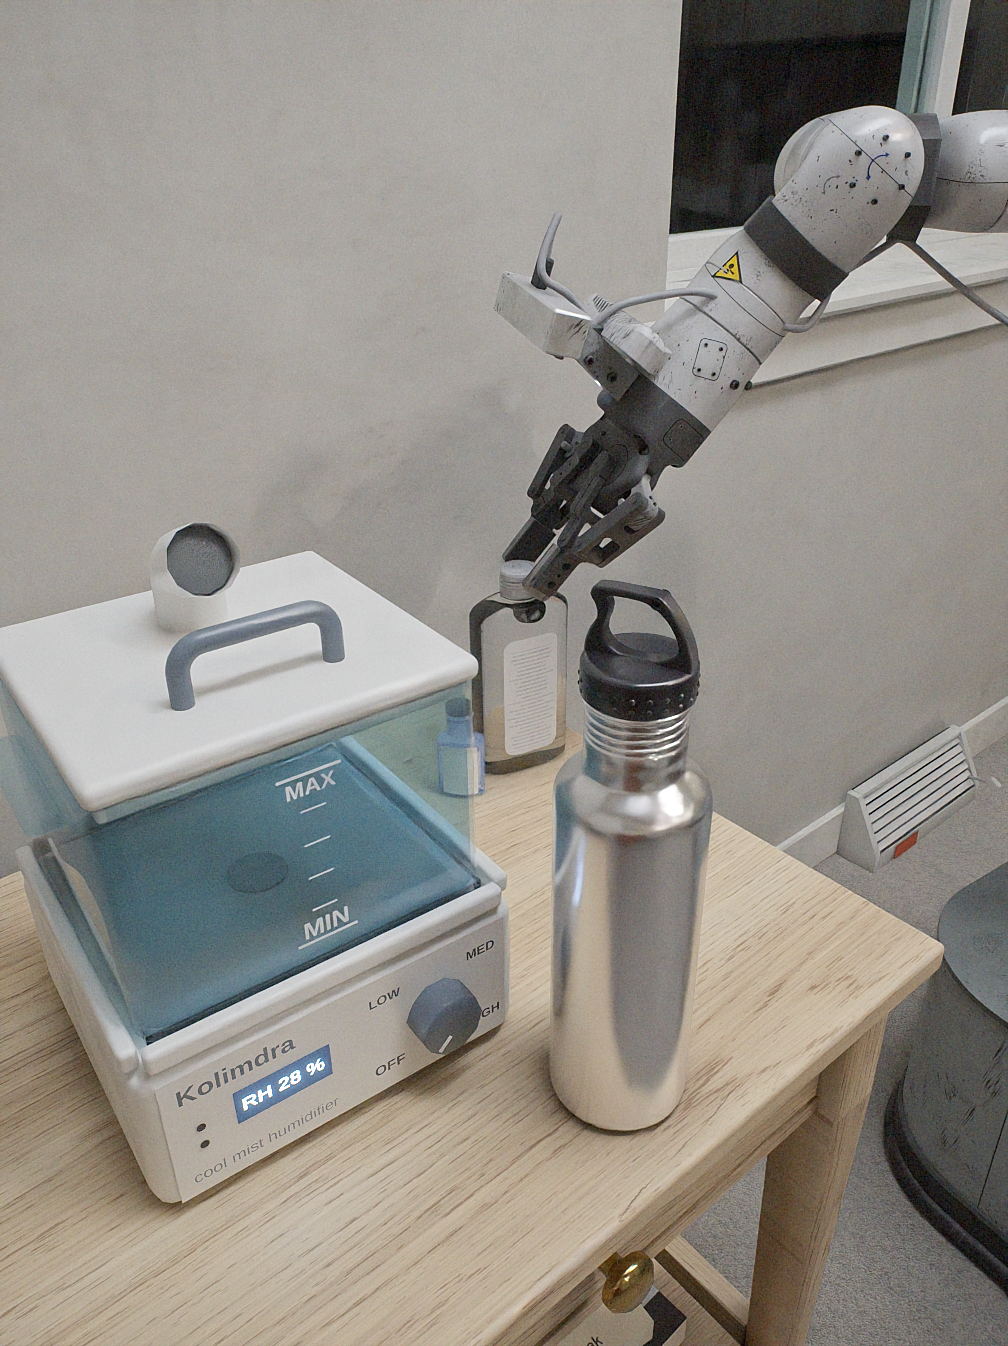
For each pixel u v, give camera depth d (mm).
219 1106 465
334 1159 505
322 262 740
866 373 1228
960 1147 1031
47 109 598
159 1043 439
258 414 750
